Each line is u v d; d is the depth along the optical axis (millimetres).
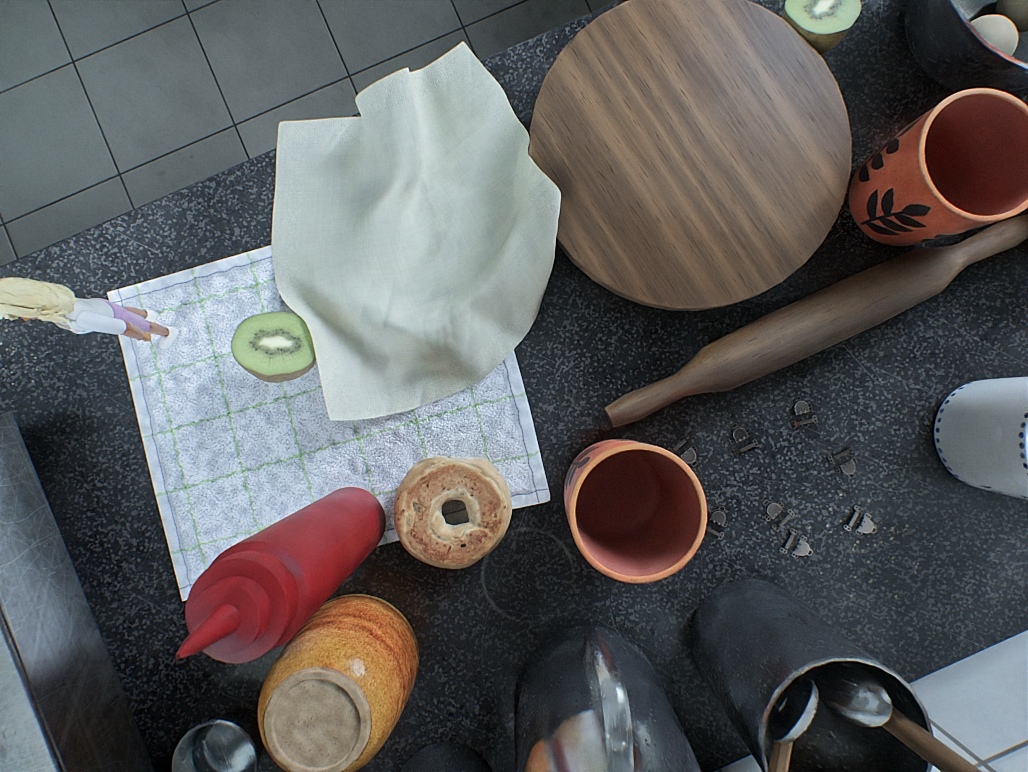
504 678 413
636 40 390
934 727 369
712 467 419
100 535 417
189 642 208
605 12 393
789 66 389
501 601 415
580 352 422
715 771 410
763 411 420
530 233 380
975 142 379
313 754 332
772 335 383
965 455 389
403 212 404
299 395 417
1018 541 416
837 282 404
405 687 371
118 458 420
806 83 389
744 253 384
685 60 389
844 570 416
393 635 382
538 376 421
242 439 416
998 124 359
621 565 350
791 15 393
